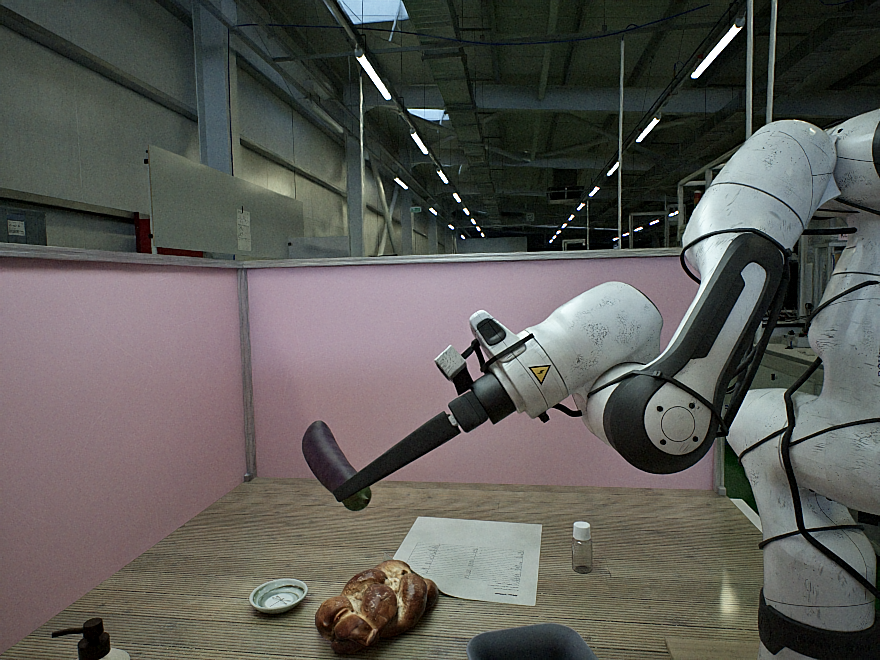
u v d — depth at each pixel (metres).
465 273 1.515
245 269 1.598
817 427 0.617
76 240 5.027
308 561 1.132
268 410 1.628
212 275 1.463
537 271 1.487
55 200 4.601
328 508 1.400
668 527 1.248
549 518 1.310
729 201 0.608
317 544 1.206
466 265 1.513
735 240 0.567
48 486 0.953
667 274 1.440
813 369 0.711
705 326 0.536
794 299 3.826
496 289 1.506
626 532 1.228
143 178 5.948
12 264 0.891
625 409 0.527
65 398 0.990
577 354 0.599
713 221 0.606
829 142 0.607
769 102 3.637
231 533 1.270
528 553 1.142
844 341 0.633
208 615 0.953
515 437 1.528
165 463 1.262
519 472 1.534
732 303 0.542
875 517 2.542
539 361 0.595
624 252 1.437
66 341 0.994
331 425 1.603
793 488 0.639
